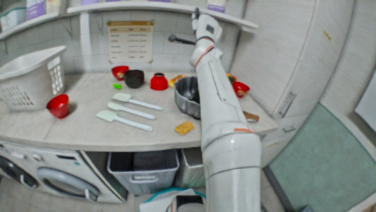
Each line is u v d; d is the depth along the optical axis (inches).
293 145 38.06
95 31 24.97
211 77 9.20
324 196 21.13
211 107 7.20
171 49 33.34
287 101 23.26
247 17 29.78
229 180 4.46
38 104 14.71
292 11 16.63
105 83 26.71
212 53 12.56
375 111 9.64
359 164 13.06
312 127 31.02
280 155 43.58
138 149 16.24
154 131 18.01
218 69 10.42
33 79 11.96
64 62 26.15
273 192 42.15
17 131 10.16
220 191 4.47
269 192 42.32
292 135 37.10
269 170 48.03
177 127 18.50
